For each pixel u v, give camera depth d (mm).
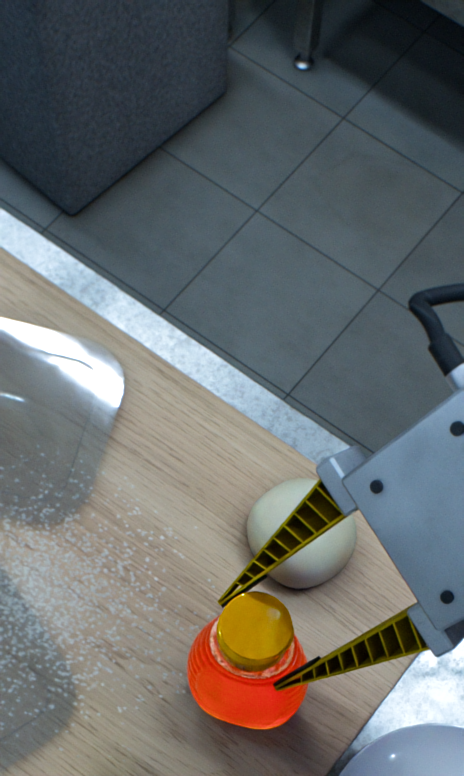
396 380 1732
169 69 1702
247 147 1855
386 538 412
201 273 1777
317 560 627
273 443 685
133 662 639
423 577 410
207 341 1740
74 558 657
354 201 1830
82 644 641
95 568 656
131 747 624
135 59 1620
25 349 698
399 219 1823
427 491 392
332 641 647
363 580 660
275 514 627
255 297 1767
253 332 1748
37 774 617
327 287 1778
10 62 1541
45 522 663
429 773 637
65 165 1679
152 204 1813
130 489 672
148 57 1640
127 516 666
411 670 663
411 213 1827
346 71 1911
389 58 1923
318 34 1850
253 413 711
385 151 1863
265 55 1915
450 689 660
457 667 665
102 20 1504
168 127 1818
